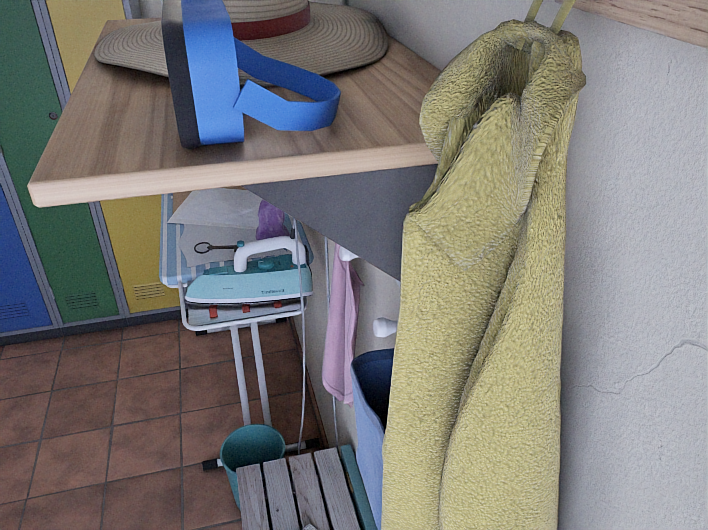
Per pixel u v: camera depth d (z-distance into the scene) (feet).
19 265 7.615
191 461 6.591
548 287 1.085
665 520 1.231
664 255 1.127
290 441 6.822
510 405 1.181
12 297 7.838
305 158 1.395
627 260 1.233
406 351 1.314
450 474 1.308
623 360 1.292
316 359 6.437
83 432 6.958
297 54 2.013
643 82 1.117
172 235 5.252
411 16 2.241
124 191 1.326
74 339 8.374
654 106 1.099
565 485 1.610
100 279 8.023
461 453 1.270
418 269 1.181
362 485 4.557
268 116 1.357
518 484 1.279
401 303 1.218
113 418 7.140
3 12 6.056
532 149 0.914
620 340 1.292
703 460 1.103
